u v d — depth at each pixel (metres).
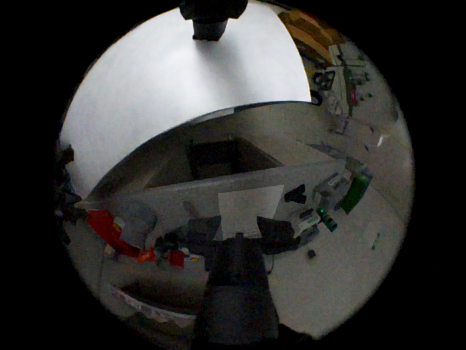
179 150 0.828
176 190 0.258
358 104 0.682
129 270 0.346
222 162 0.973
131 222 0.232
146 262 0.448
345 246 0.415
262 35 0.070
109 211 0.233
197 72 0.117
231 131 1.046
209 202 0.300
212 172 1.247
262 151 0.567
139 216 0.223
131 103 0.108
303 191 0.350
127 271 0.327
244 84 0.145
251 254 0.082
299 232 0.370
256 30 0.060
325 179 0.380
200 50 0.088
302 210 0.435
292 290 0.325
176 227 0.335
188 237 0.128
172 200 0.271
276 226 0.126
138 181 0.364
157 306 0.149
